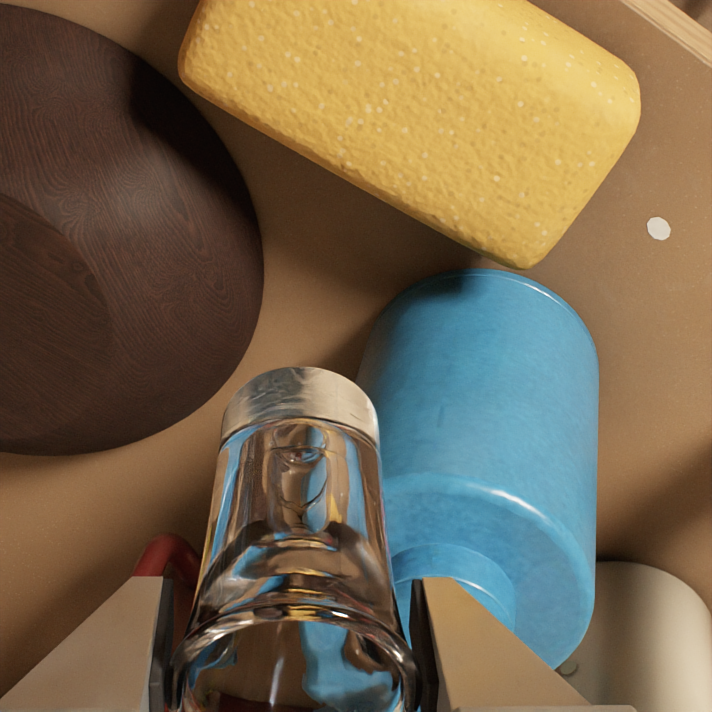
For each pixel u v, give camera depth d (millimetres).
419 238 451
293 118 387
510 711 211
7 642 591
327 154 392
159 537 496
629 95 378
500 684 224
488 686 224
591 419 422
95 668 224
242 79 383
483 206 392
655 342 459
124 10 423
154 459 522
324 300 470
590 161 381
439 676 232
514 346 414
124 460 524
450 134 381
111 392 445
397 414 387
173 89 433
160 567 485
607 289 451
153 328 437
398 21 366
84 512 542
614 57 395
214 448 514
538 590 369
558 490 369
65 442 467
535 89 371
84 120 415
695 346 458
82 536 550
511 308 433
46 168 409
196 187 433
